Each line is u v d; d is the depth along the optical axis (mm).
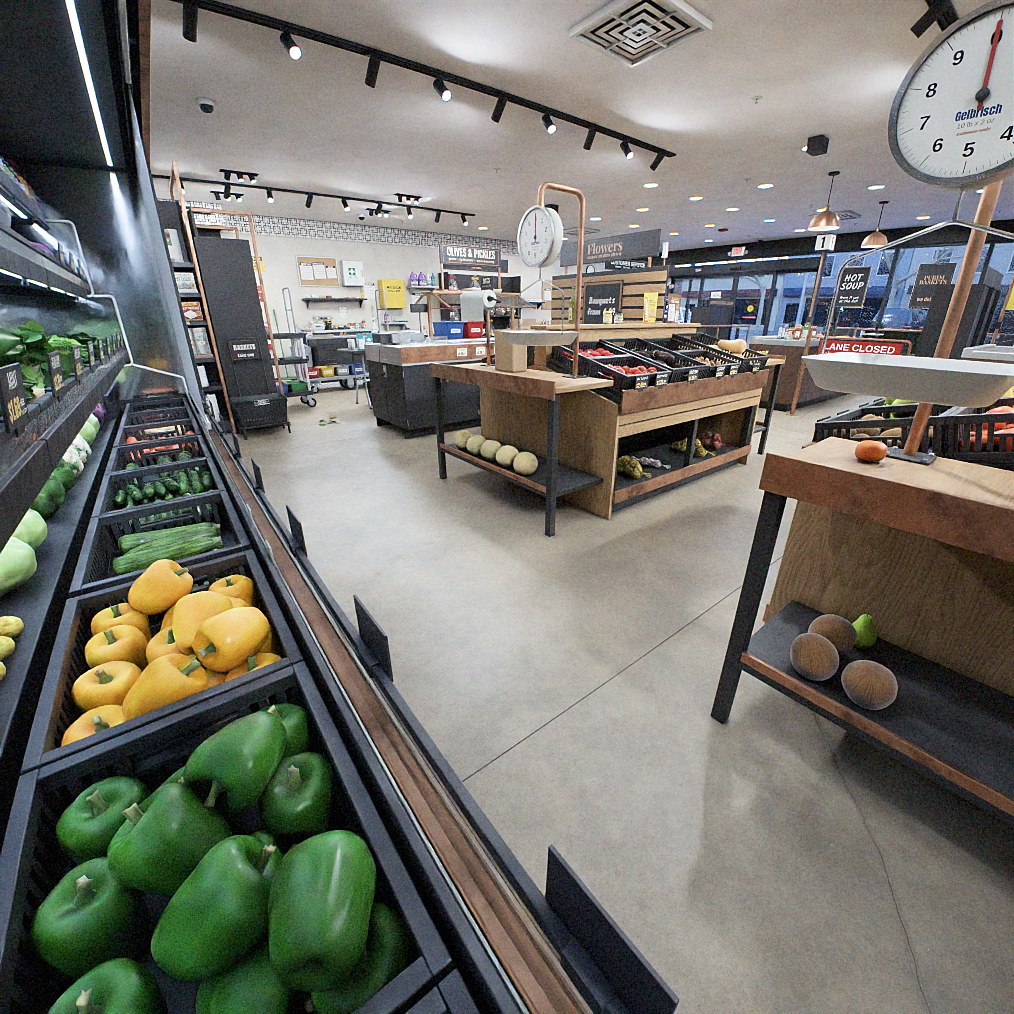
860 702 1015
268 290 7622
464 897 446
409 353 4025
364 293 8616
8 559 734
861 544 1256
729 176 5347
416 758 515
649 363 2606
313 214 7263
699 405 2846
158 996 318
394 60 2849
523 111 3663
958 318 929
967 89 654
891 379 754
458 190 6036
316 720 514
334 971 292
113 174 2202
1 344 684
